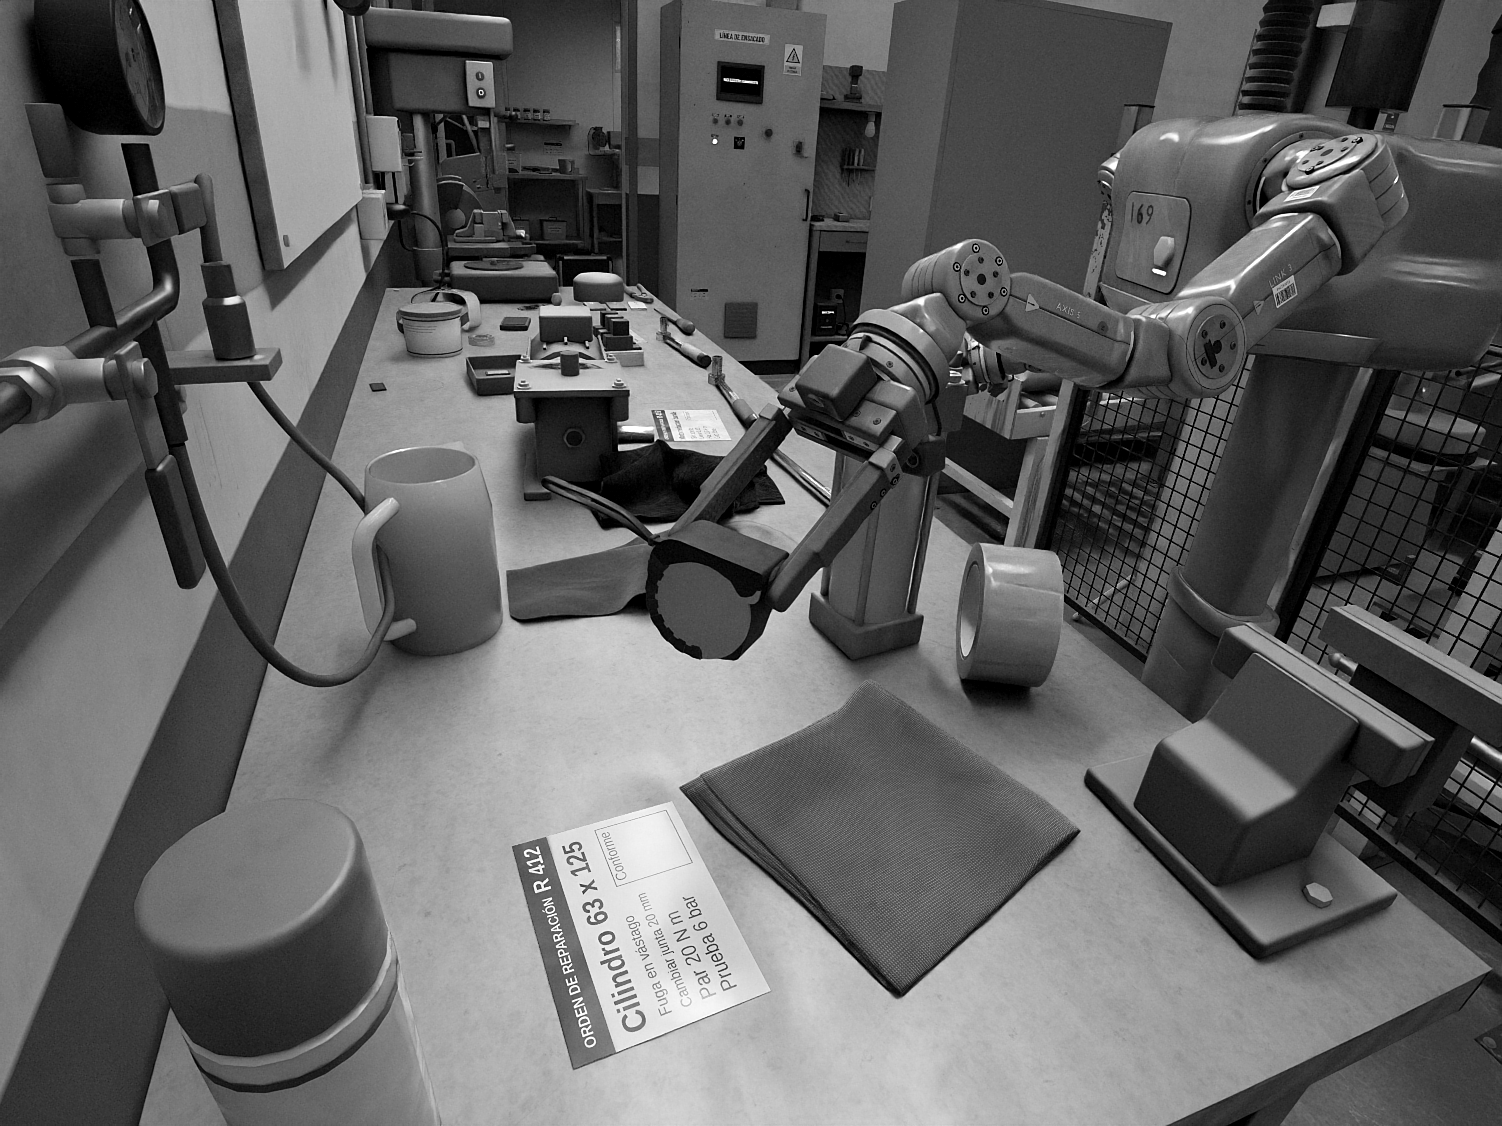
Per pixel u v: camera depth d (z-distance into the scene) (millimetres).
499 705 608
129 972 352
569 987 408
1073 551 3001
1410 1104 1230
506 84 8477
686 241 4445
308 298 990
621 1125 351
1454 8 5888
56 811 311
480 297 1970
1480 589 1410
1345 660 602
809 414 483
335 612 708
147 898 224
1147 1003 417
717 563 434
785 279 4732
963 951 441
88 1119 301
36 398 243
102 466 356
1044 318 512
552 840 494
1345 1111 1219
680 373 1492
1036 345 517
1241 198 681
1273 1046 397
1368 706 445
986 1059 387
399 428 1144
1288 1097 504
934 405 539
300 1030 233
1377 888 474
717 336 4758
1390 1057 1300
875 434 449
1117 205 879
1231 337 559
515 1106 355
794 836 499
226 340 430
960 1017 406
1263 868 478
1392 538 2925
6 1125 252
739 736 593
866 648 689
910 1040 394
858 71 4590
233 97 689
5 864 274
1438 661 492
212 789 487
